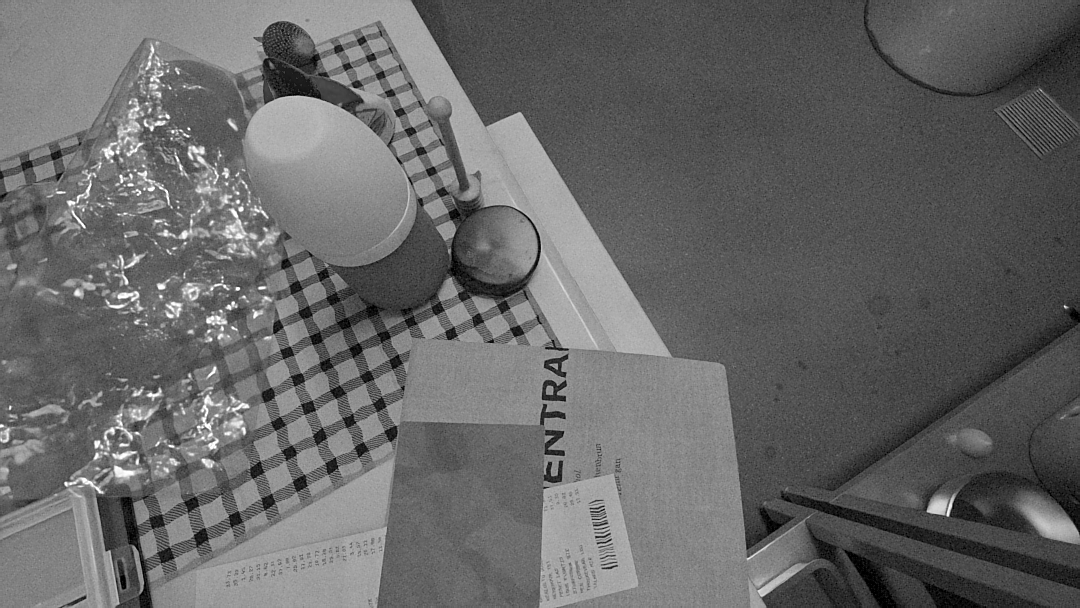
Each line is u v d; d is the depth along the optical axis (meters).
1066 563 0.488
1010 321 1.213
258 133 0.165
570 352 0.296
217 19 0.372
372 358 0.294
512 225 0.307
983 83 1.375
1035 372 0.970
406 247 0.234
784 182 1.317
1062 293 1.242
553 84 1.394
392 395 0.287
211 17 0.372
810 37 1.480
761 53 1.454
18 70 0.351
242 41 0.366
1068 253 1.278
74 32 0.363
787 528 0.872
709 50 1.452
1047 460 0.877
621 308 0.330
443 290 0.309
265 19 0.373
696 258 1.239
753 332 1.182
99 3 0.373
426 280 0.274
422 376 0.288
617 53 1.437
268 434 0.278
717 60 1.441
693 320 1.187
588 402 0.287
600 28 1.464
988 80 1.363
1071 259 1.273
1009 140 1.385
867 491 0.889
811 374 1.155
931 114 1.405
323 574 0.257
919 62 1.384
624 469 0.276
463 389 0.287
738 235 1.263
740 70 1.432
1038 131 1.393
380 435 0.280
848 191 1.315
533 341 0.301
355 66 0.361
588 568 0.260
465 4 1.476
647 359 0.300
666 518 0.269
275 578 0.256
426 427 0.279
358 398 0.286
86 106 0.344
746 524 1.047
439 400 0.284
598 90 1.392
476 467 0.274
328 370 0.291
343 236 0.193
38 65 0.353
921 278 1.242
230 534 0.262
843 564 0.850
